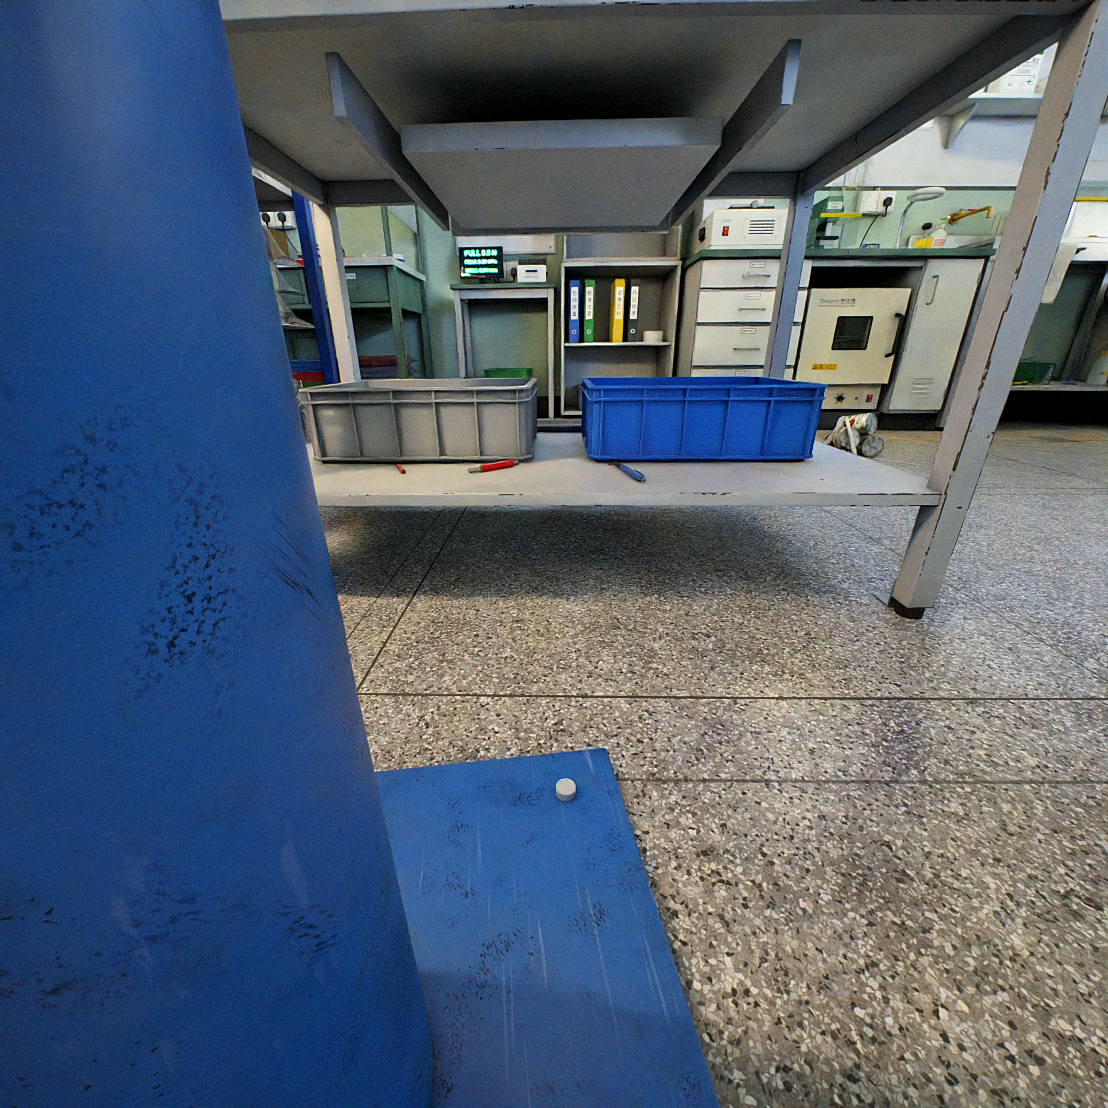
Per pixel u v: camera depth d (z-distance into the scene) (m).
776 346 1.160
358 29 0.560
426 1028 0.251
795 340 2.226
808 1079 0.263
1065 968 0.308
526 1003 0.288
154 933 0.102
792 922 0.338
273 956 0.128
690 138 0.647
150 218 0.079
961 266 2.085
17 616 0.074
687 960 0.318
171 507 0.088
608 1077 0.257
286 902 0.128
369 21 0.480
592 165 0.719
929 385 2.286
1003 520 1.133
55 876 0.087
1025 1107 0.250
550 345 2.567
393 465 0.836
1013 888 0.356
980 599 0.774
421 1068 0.232
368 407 0.812
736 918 0.341
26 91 0.063
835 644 0.661
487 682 0.593
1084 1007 0.288
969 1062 0.267
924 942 0.324
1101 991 0.295
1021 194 0.527
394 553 0.980
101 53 0.070
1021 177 0.526
